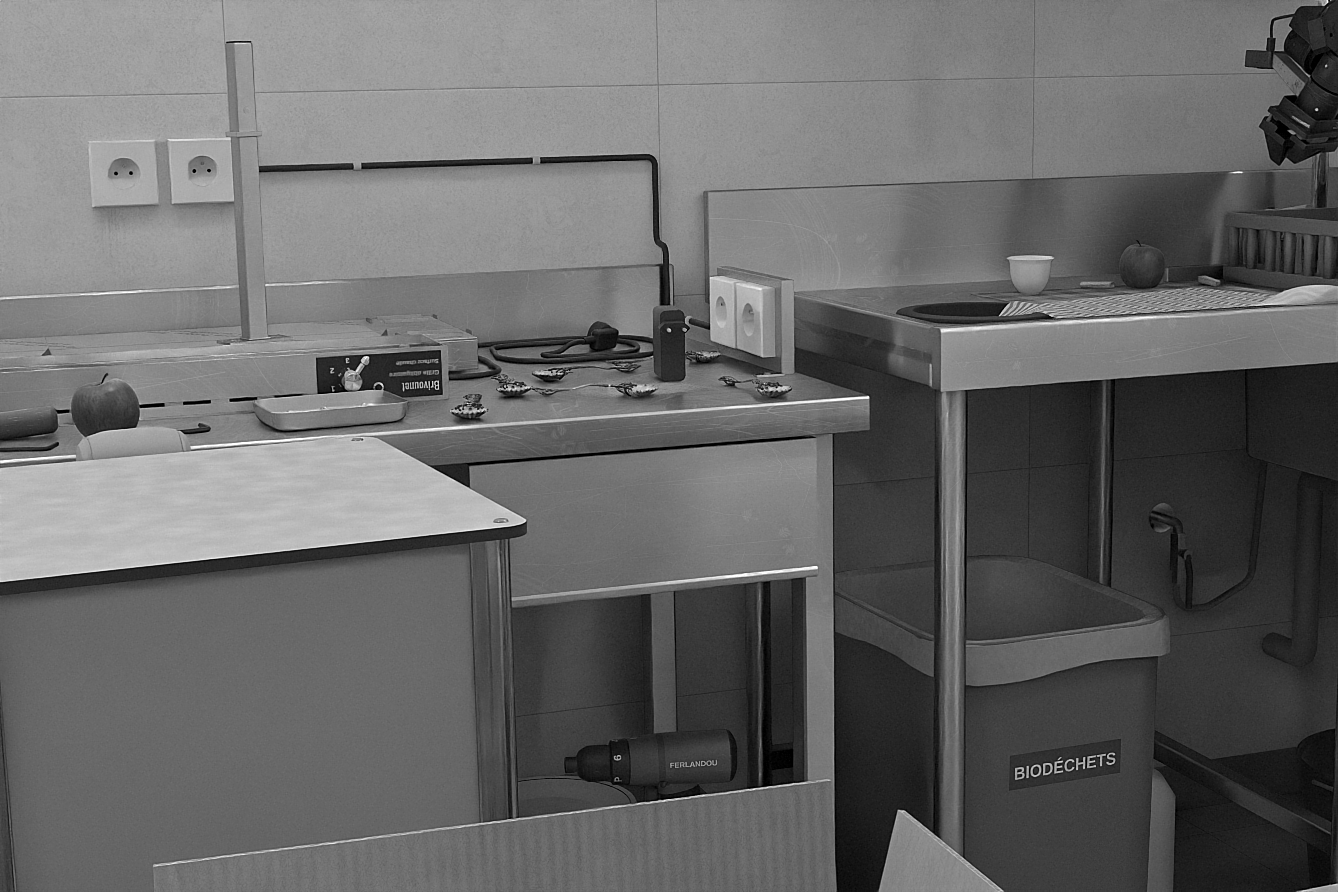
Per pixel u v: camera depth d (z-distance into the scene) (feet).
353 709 4.899
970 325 7.318
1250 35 10.357
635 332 9.370
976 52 9.862
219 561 4.658
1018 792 8.145
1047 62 9.998
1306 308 7.753
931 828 8.223
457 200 9.127
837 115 9.673
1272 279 9.359
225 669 4.755
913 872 3.442
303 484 5.523
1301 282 9.157
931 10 9.747
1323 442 9.107
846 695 8.844
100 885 4.713
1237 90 10.383
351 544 4.780
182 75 8.644
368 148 8.957
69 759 4.639
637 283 9.335
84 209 8.599
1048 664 8.049
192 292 8.675
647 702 9.578
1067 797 8.238
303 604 4.808
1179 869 10.148
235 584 4.733
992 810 8.119
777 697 10.065
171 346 8.011
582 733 9.747
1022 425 10.279
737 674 9.971
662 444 7.198
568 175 9.280
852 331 7.976
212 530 4.958
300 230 8.915
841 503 10.010
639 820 3.473
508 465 7.062
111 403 6.688
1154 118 10.249
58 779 4.636
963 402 7.525
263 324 8.080
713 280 8.507
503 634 5.009
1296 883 9.943
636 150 9.368
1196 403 10.604
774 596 9.970
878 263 9.753
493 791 5.061
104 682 4.644
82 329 8.548
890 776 8.512
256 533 4.914
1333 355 7.827
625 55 9.278
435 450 6.925
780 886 3.555
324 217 8.941
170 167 8.635
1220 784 9.295
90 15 8.483
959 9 9.795
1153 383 10.497
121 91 8.572
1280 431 9.402
